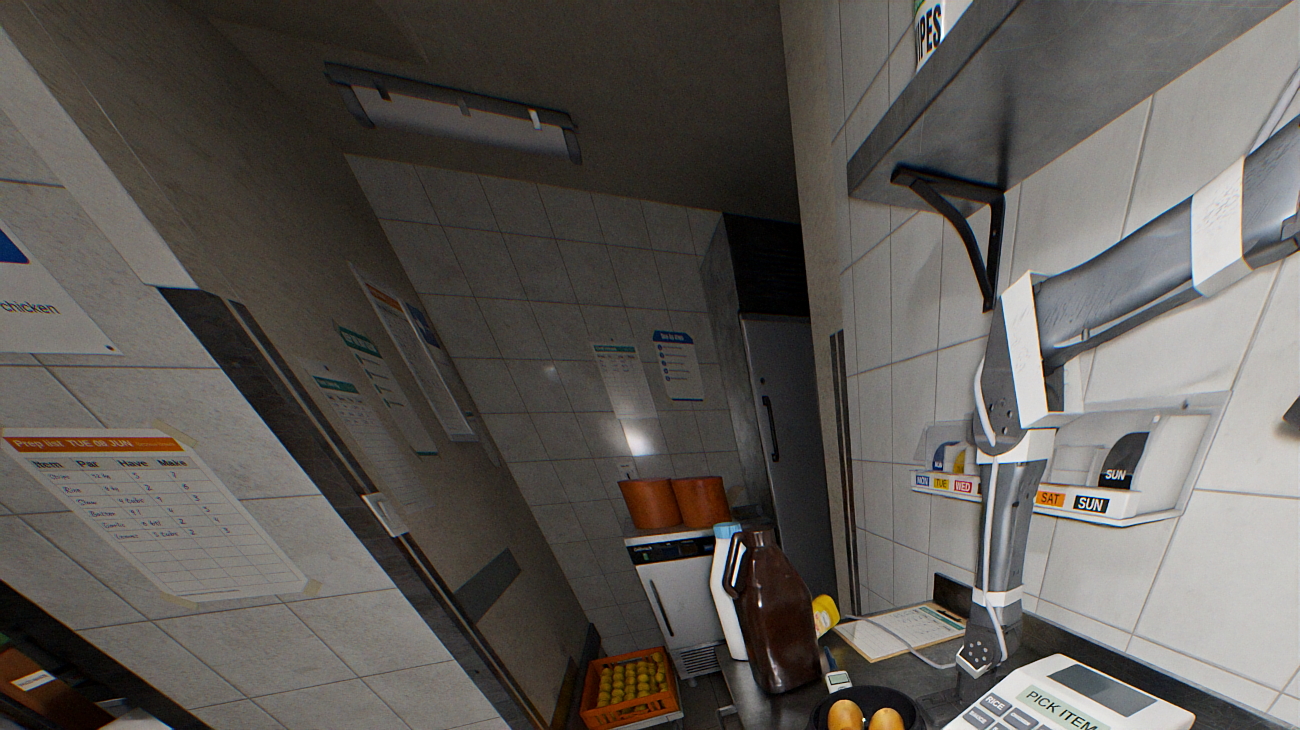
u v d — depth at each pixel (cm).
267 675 93.1
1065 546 67.1
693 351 209.9
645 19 101.0
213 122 87.9
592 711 178.3
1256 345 40.5
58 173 56.7
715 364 216.5
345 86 111.1
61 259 60.0
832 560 235.1
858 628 89.9
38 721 189.2
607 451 215.7
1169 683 57.2
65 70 56.9
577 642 217.2
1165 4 32.4
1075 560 66.3
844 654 80.8
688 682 245.7
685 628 217.9
